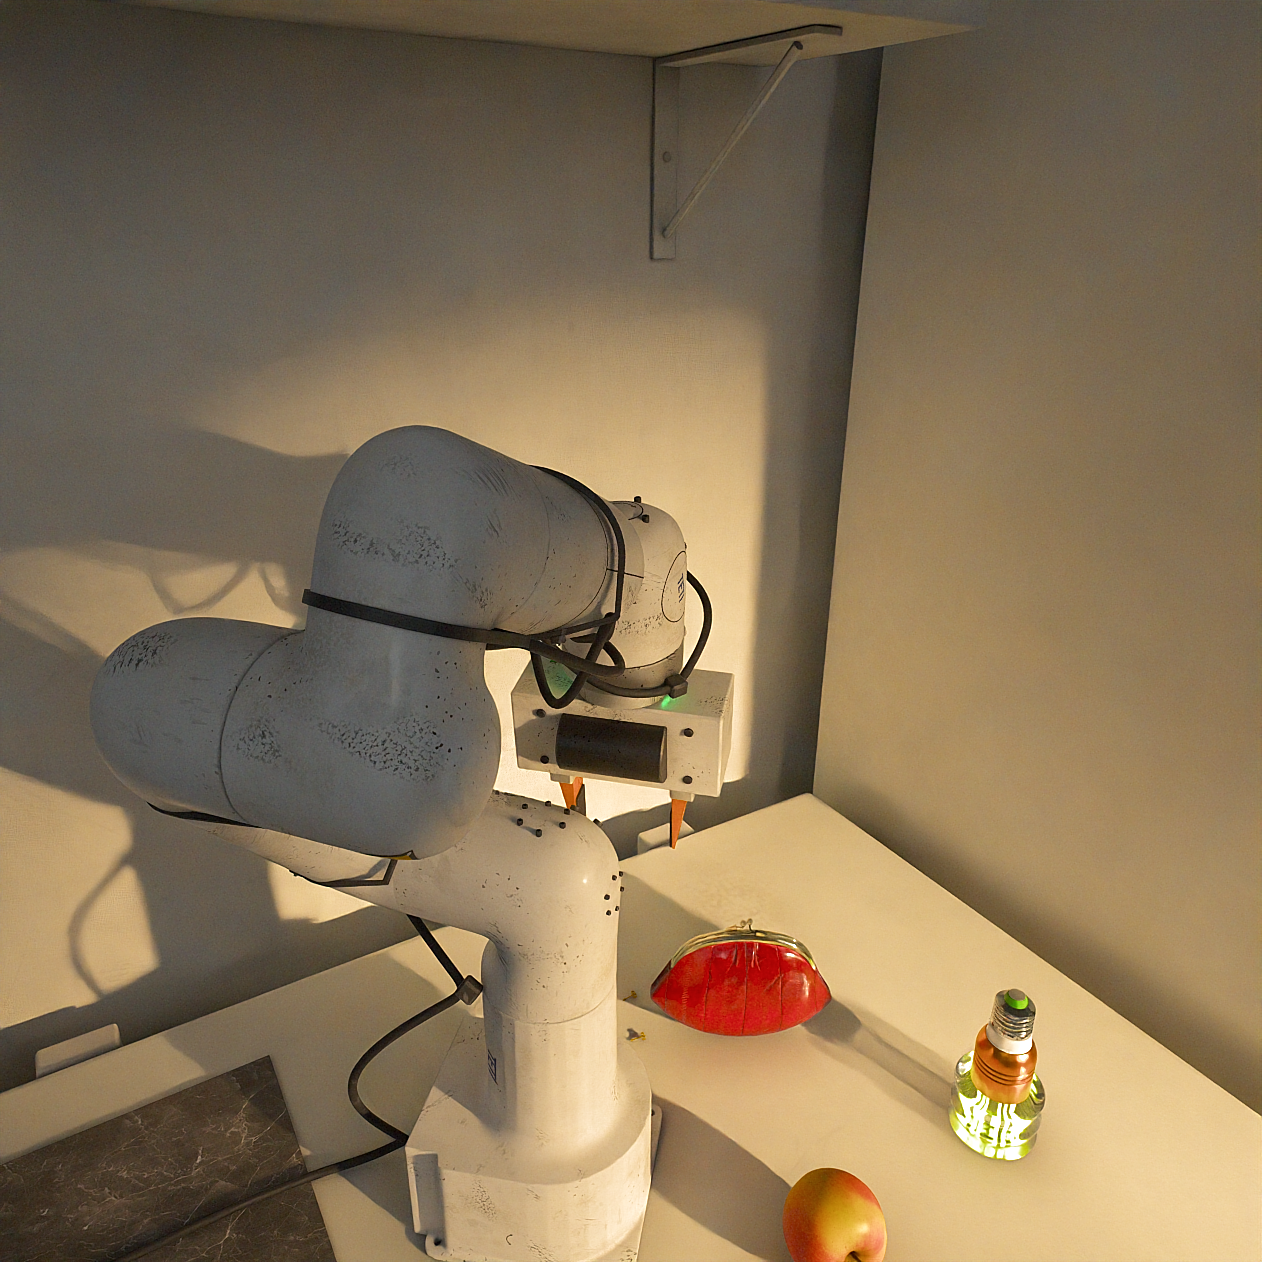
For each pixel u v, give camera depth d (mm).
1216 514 690
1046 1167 664
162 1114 695
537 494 397
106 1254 605
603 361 875
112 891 809
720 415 962
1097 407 749
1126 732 784
